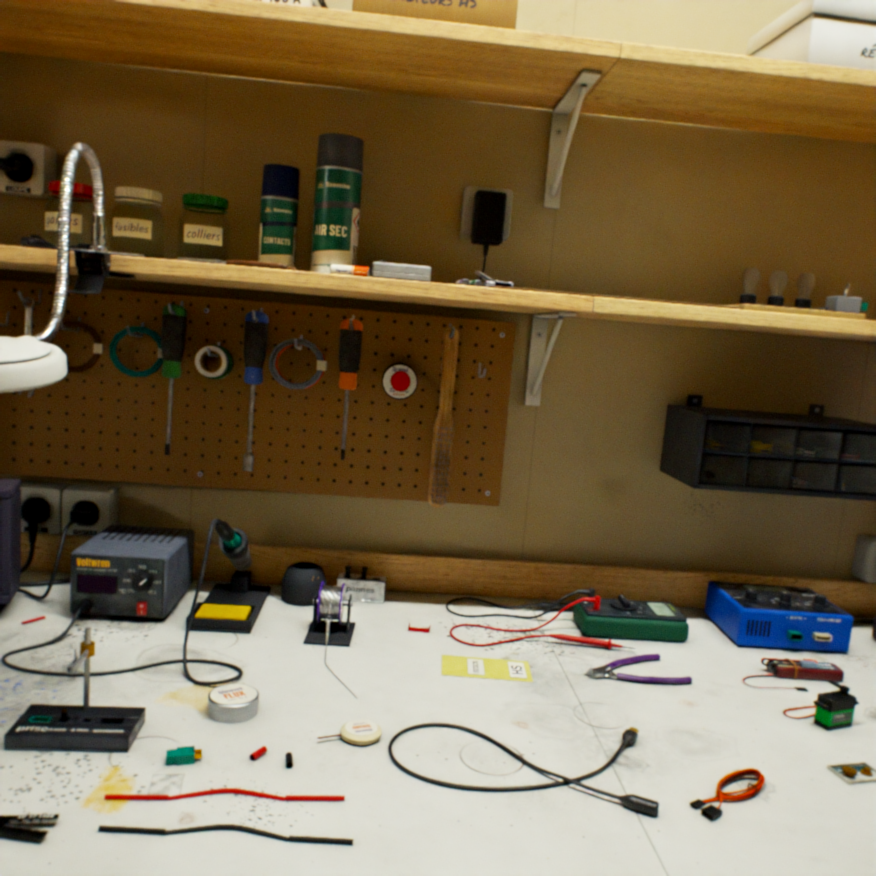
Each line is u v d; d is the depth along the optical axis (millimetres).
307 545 1254
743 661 1077
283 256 1088
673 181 1210
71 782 681
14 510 1015
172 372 1112
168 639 994
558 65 981
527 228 1205
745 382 1263
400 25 917
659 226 1218
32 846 597
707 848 662
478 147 1183
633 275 1227
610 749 812
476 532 1269
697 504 1288
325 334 1174
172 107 1146
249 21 919
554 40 931
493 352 1195
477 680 949
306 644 1014
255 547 1222
